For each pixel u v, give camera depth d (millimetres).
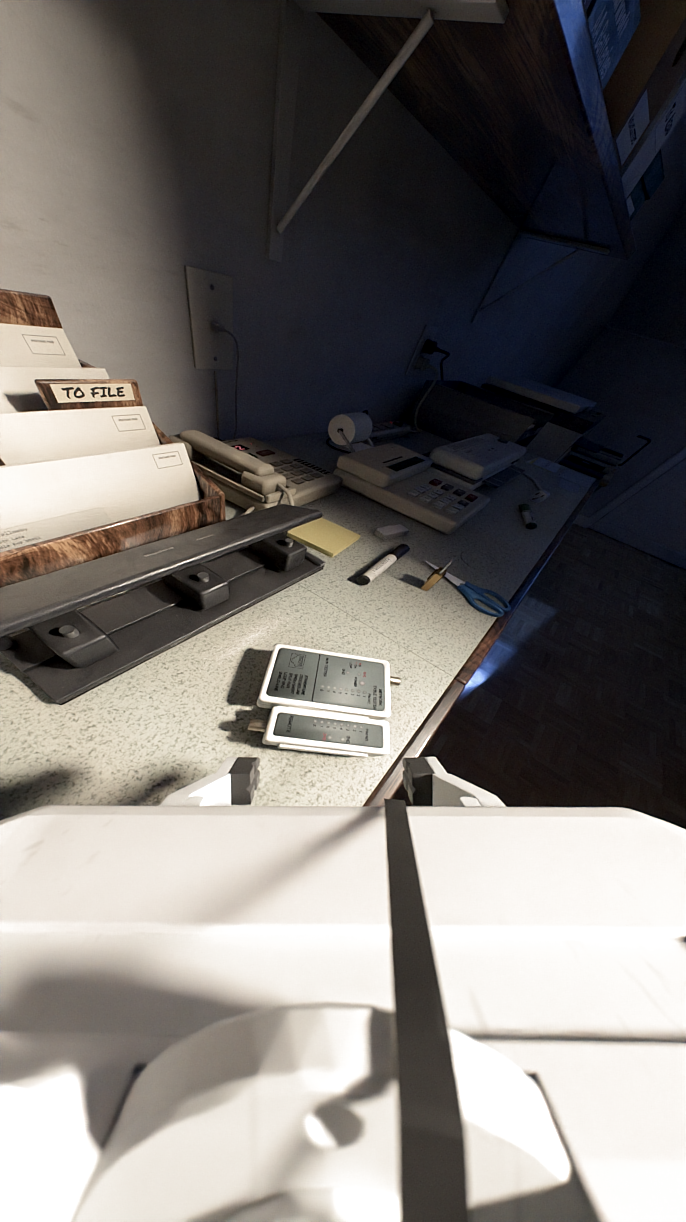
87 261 312
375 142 401
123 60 248
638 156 442
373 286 558
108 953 58
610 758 1105
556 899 65
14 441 263
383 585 396
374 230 485
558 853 77
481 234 641
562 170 425
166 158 298
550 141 373
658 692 1392
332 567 399
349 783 230
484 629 378
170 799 110
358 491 545
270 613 325
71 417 282
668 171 977
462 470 625
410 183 469
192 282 376
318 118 349
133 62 251
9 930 61
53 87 237
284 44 291
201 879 71
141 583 217
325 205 415
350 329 593
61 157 261
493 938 60
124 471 298
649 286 1563
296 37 293
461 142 431
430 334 763
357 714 245
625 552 2390
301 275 460
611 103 370
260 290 438
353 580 390
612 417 2065
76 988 52
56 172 264
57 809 96
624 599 1895
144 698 241
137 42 246
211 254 373
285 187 368
